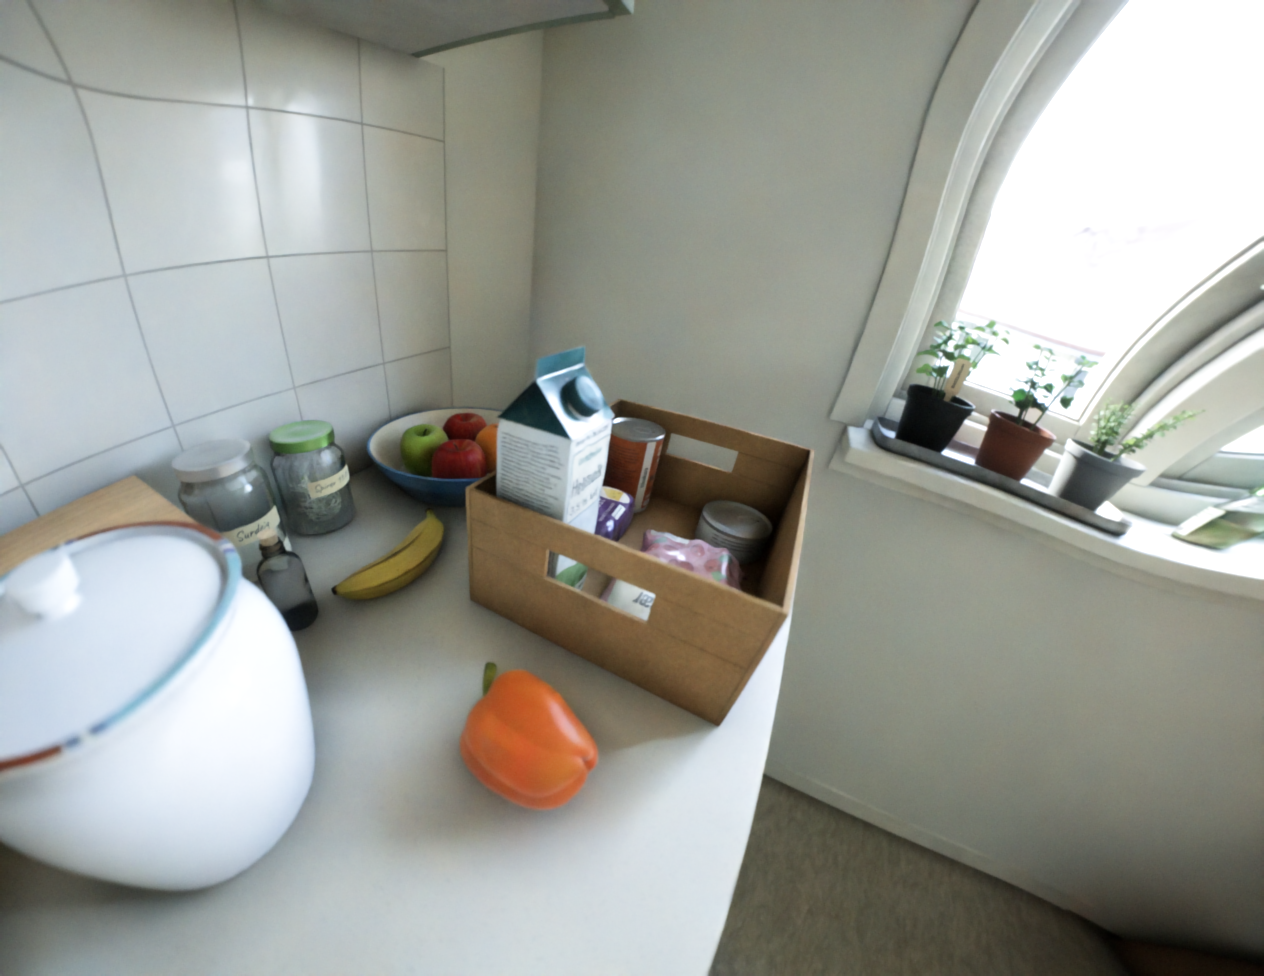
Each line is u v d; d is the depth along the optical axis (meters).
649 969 0.201
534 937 0.214
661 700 0.346
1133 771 0.588
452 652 0.378
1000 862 0.834
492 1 0.306
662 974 0.198
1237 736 0.500
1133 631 0.510
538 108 0.654
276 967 0.190
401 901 0.225
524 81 0.600
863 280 0.554
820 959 0.779
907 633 0.766
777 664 0.378
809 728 1.010
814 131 0.484
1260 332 0.392
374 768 0.290
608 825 0.266
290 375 0.496
